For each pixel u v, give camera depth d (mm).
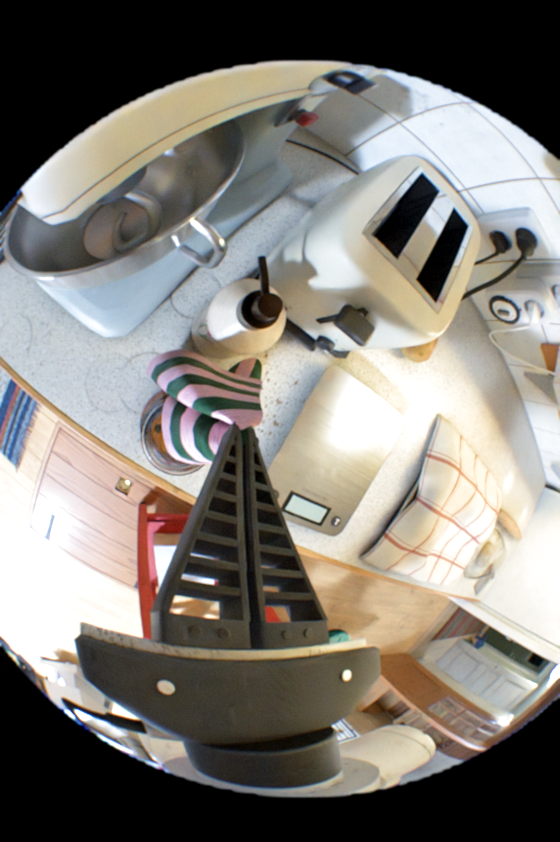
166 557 1027
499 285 383
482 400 613
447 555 666
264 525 132
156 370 253
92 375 296
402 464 530
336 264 217
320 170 350
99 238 220
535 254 282
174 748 215
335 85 83
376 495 517
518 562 941
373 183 202
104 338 293
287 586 132
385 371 473
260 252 352
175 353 255
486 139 157
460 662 3031
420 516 509
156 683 56
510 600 863
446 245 283
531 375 567
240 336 239
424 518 506
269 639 95
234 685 71
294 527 458
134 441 336
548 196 176
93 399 302
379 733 155
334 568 1736
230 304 228
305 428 405
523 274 343
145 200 169
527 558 915
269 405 404
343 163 356
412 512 519
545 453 848
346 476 450
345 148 335
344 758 66
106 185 81
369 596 1961
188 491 378
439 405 545
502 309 399
